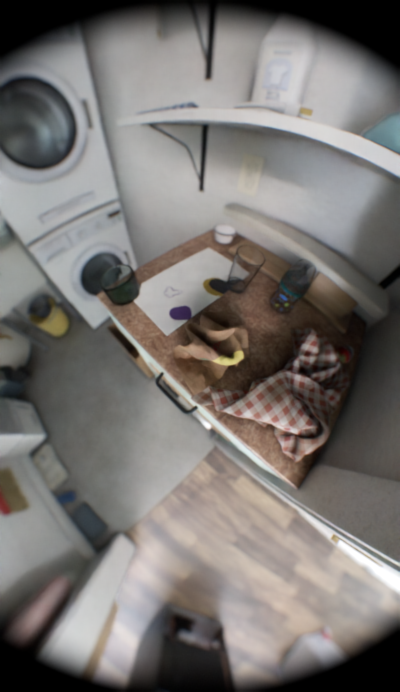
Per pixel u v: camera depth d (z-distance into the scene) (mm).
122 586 571
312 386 259
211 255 464
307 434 218
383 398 212
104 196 707
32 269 798
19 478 695
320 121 164
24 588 249
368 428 204
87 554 611
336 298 346
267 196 375
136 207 803
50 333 1269
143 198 713
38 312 1126
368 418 218
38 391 1120
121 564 537
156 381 398
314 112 157
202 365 315
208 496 886
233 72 158
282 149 256
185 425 1083
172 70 194
